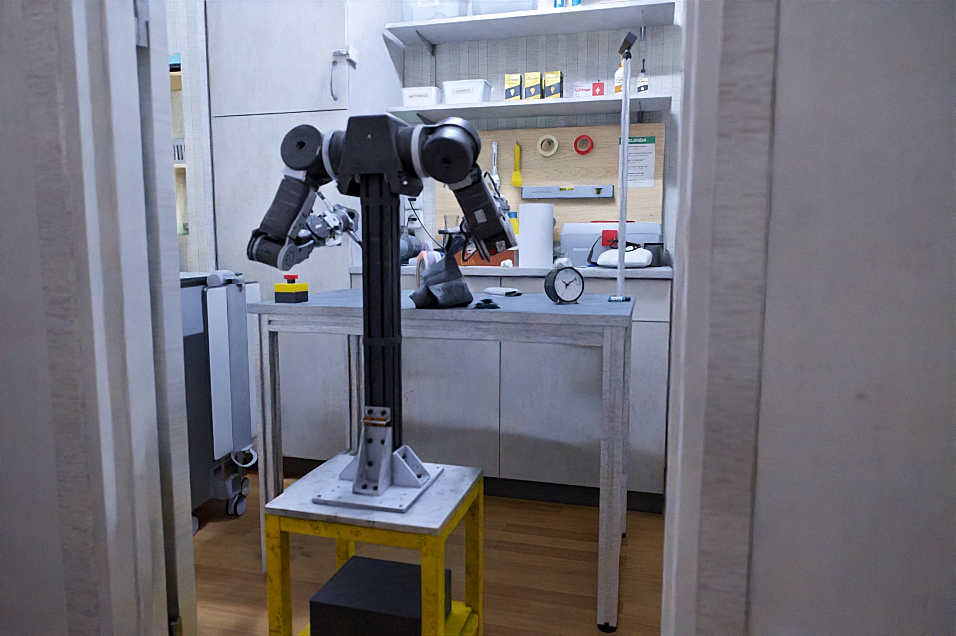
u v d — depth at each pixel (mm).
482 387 2372
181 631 1227
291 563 1955
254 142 2506
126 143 1044
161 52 1134
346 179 1252
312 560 1974
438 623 1171
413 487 1314
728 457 768
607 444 1558
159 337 1174
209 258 2586
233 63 2492
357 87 2467
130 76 1062
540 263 2266
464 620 1411
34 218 1014
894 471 734
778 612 784
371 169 1236
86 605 1058
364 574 1413
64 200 981
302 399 2574
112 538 1056
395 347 1320
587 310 1610
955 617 734
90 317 1006
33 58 967
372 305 1294
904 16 684
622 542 2099
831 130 713
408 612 1268
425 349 2414
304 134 1285
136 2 1077
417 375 2434
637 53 2649
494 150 2783
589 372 2263
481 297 1988
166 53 1143
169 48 3216
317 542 2093
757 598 789
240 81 2493
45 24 955
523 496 2448
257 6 2440
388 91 2755
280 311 1746
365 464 1325
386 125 1219
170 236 1169
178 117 3245
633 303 1831
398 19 2837
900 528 739
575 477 2317
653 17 2504
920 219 700
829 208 722
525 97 2568
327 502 1250
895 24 687
